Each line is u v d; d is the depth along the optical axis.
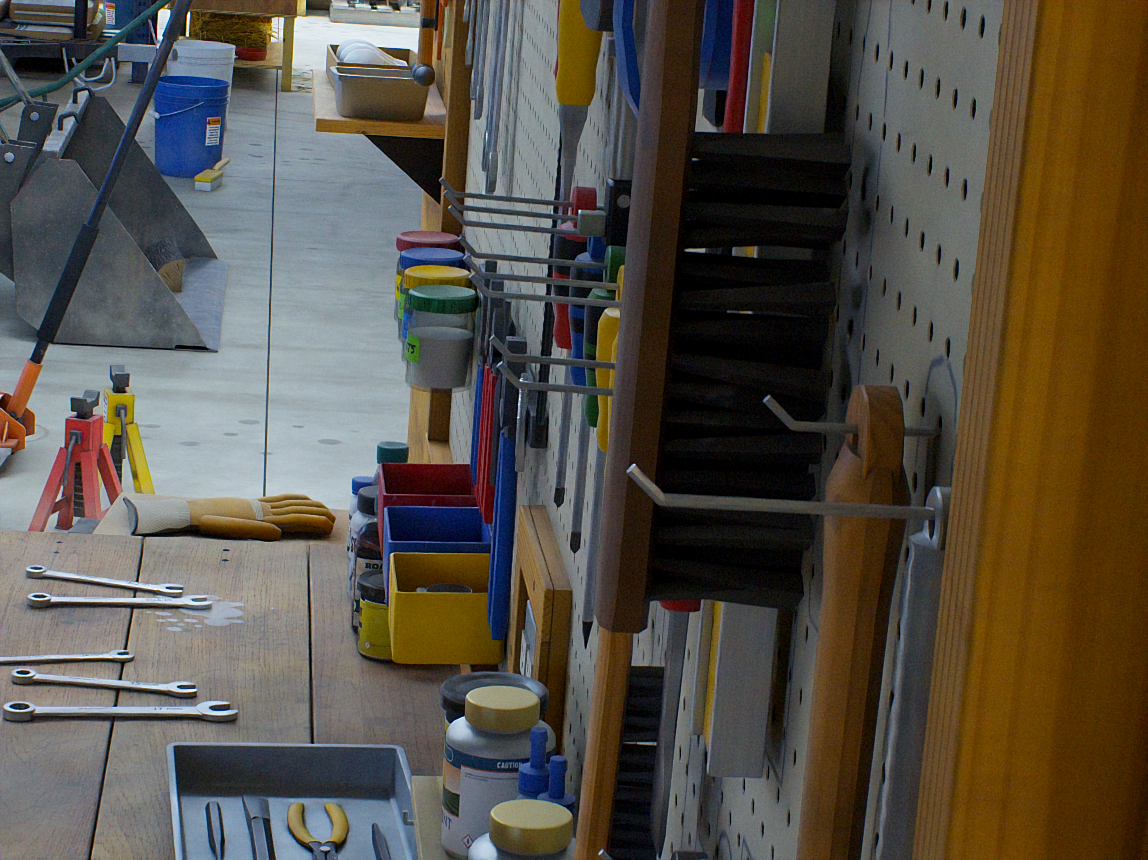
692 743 1.392
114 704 2.715
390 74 4.101
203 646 2.897
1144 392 0.766
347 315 8.993
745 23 1.160
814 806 0.945
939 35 0.950
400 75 4.104
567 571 1.970
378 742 2.665
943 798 0.797
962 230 0.906
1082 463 0.769
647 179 1.032
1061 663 0.782
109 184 6.810
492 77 2.631
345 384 8.068
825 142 1.048
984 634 0.778
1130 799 0.794
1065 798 0.792
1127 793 0.794
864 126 1.062
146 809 2.461
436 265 2.952
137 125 6.783
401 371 8.281
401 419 7.716
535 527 2.080
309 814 2.466
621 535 1.056
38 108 9.182
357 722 2.713
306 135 12.721
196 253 9.648
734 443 1.056
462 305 2.800
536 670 1.956
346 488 6.989
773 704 1.186
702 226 1.054
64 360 8.098
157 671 2.812
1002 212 0.765
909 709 0.829
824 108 1.098
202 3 13.957
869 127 1.056
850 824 0.941
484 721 1.764
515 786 1.761
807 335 1.050
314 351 8.453
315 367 8.249
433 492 2.786
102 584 3.072
